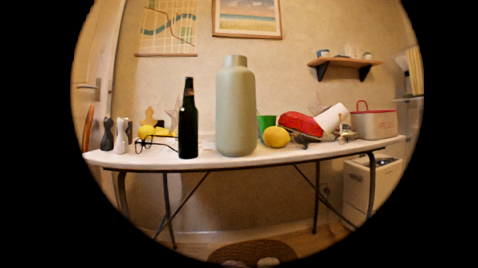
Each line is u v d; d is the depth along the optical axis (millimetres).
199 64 1035
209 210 923
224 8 1093
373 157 570
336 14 1278
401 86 1313
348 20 1293
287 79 1121
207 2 1101
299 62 1154
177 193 907
